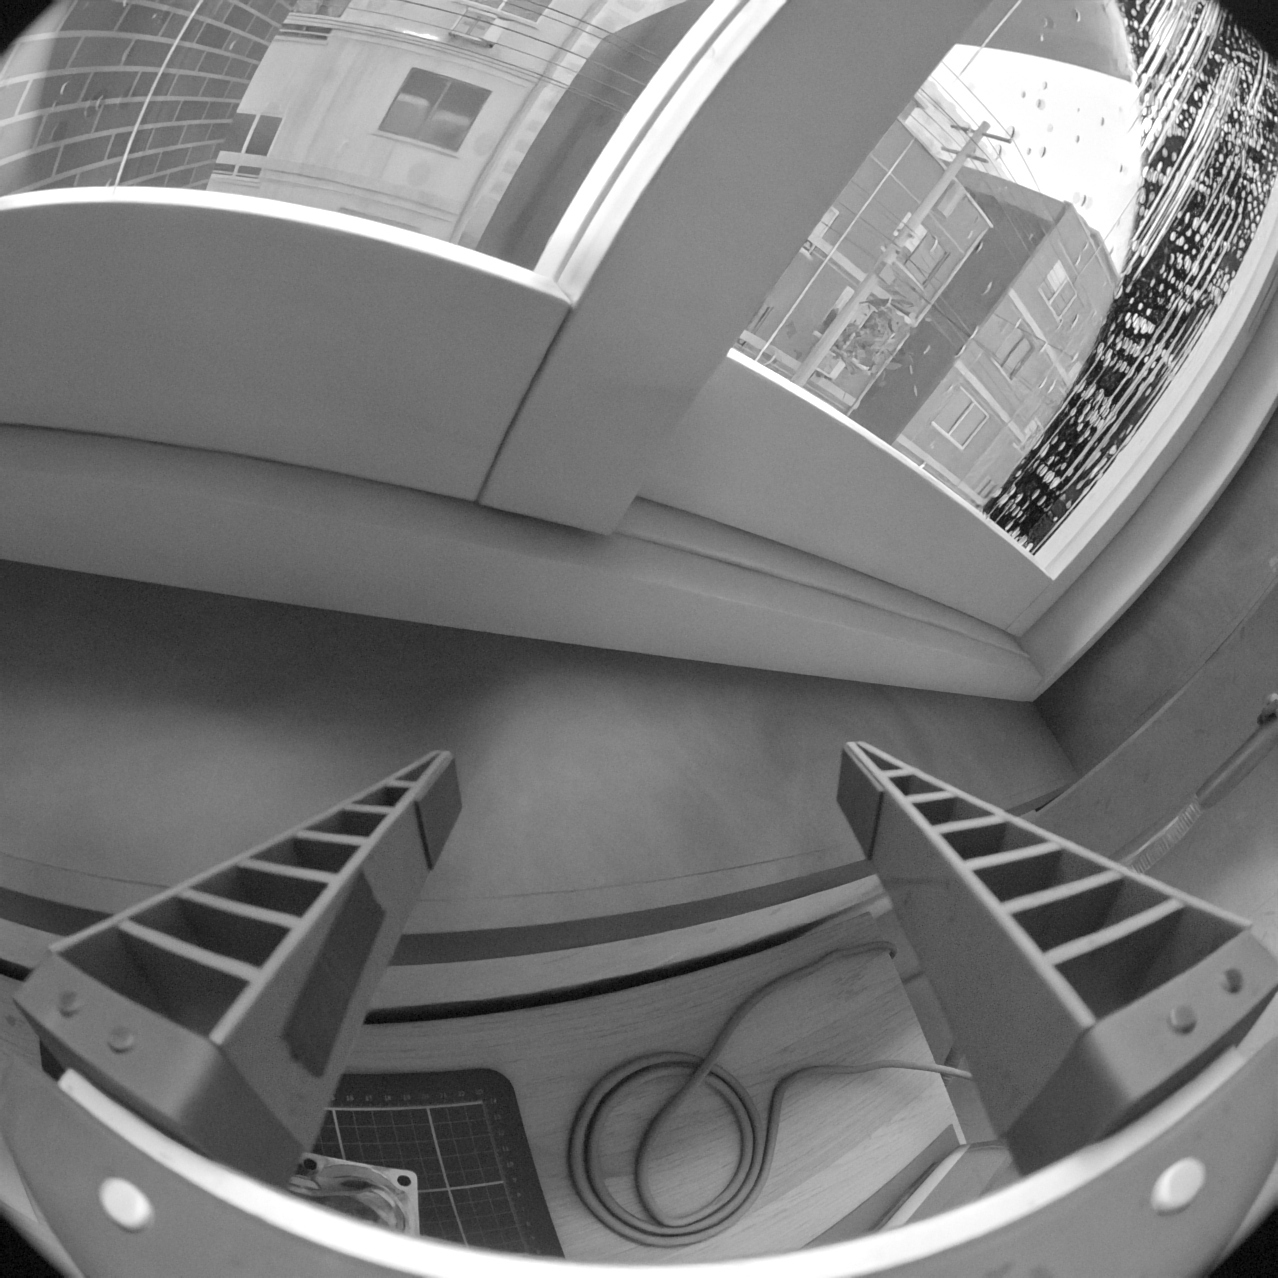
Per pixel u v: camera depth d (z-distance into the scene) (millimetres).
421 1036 240
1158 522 373
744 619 238
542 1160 214
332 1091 54
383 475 156
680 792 186
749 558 266
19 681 84
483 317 131
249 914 60
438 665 171
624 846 160
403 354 131
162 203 72
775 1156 262
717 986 350
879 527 299
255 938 61
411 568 166
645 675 219
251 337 110
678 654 235
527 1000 330
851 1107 309
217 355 109
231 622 138
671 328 148
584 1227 188
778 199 123
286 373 122
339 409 136
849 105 101
